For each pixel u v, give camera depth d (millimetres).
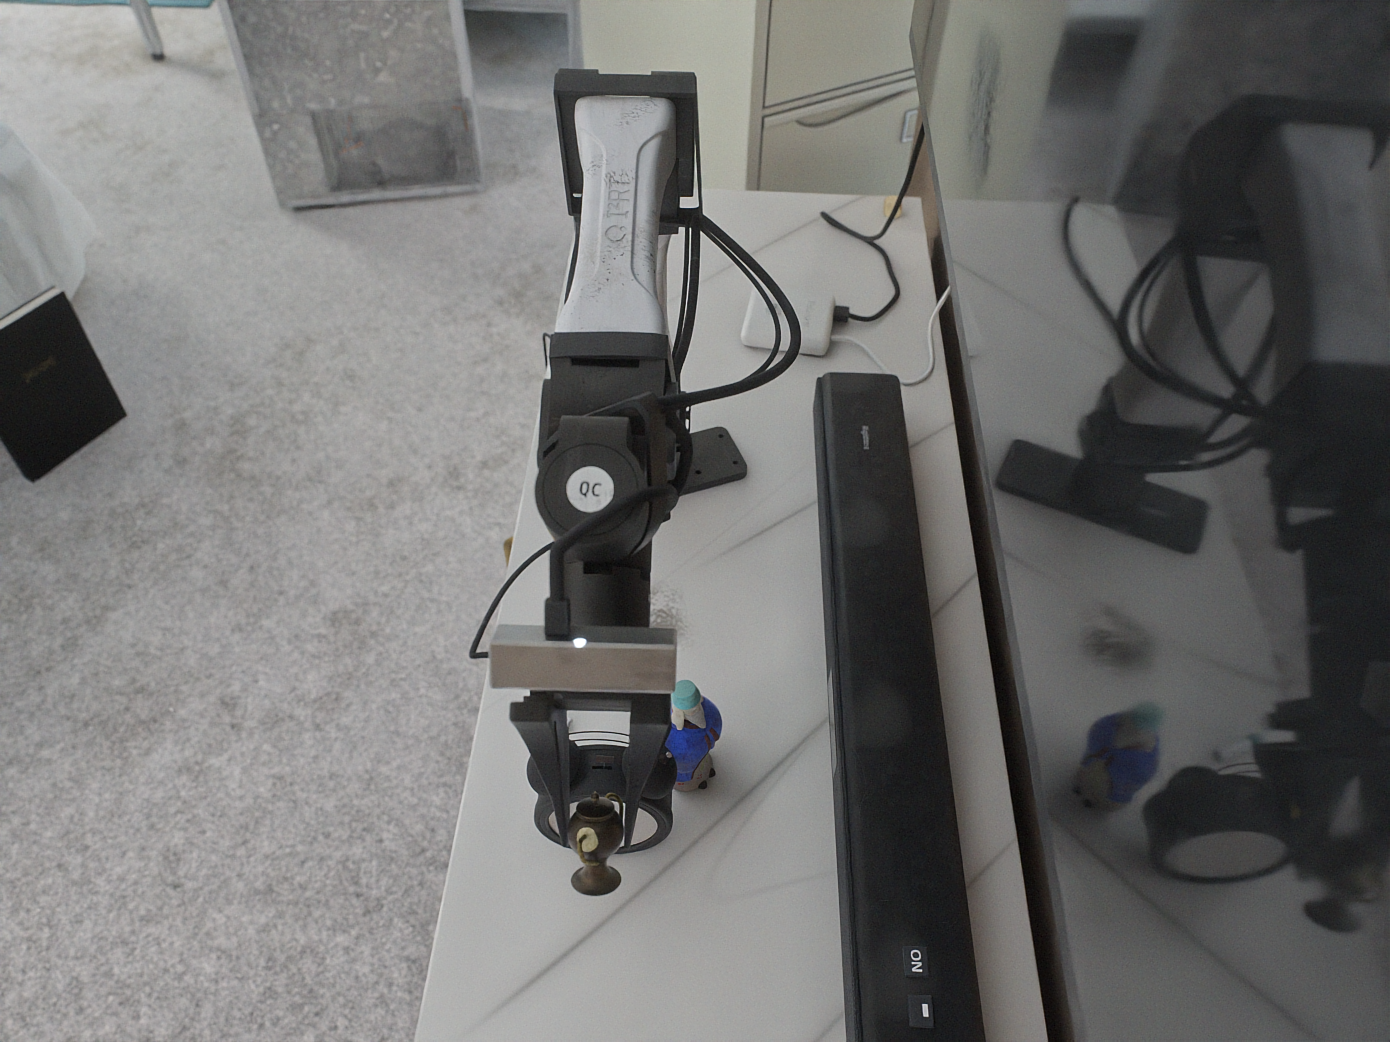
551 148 2846
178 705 1770
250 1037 1451
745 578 1042
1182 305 378
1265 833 306
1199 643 353
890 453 1065
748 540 1072
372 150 2625
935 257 1468
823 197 1452
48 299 1944
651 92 720
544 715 582
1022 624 555
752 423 1177
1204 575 352
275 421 2189
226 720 1754
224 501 2051
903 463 1057
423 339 2355
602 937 823
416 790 1682
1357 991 261
